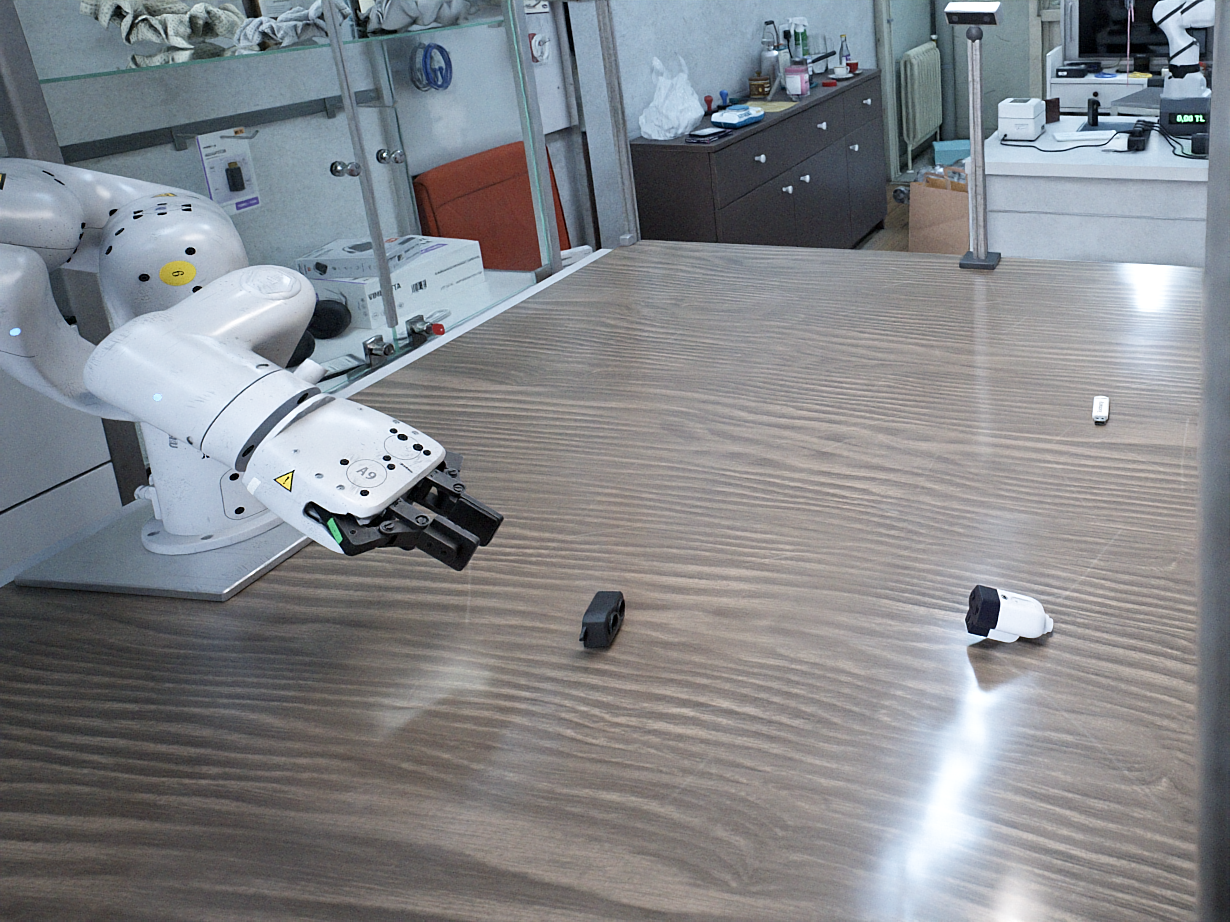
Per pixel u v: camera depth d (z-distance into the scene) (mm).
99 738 826
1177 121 3388
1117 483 1067
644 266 1796
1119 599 894
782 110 3844
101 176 1050
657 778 740
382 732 801
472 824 718
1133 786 716
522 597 937
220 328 879
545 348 1468
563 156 3094
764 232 3676
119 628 945
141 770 792
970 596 858
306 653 891
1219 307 85
